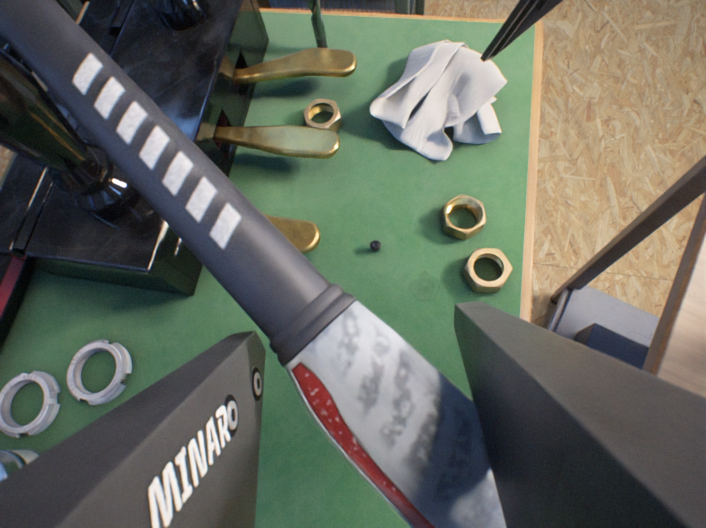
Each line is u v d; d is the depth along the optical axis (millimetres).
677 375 439
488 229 445
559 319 1042
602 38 1457
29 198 401
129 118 114
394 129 485
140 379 430
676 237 1214
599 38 1458
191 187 112
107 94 115
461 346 115
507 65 509
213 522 77
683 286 475
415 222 456
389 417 102
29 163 414
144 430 63
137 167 114
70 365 429
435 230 451
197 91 423
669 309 485
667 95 1363
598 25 1476
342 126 504
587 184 1291
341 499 378
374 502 375
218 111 452
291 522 376
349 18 557
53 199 398
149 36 453
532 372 64
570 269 1214
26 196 402
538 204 1286
